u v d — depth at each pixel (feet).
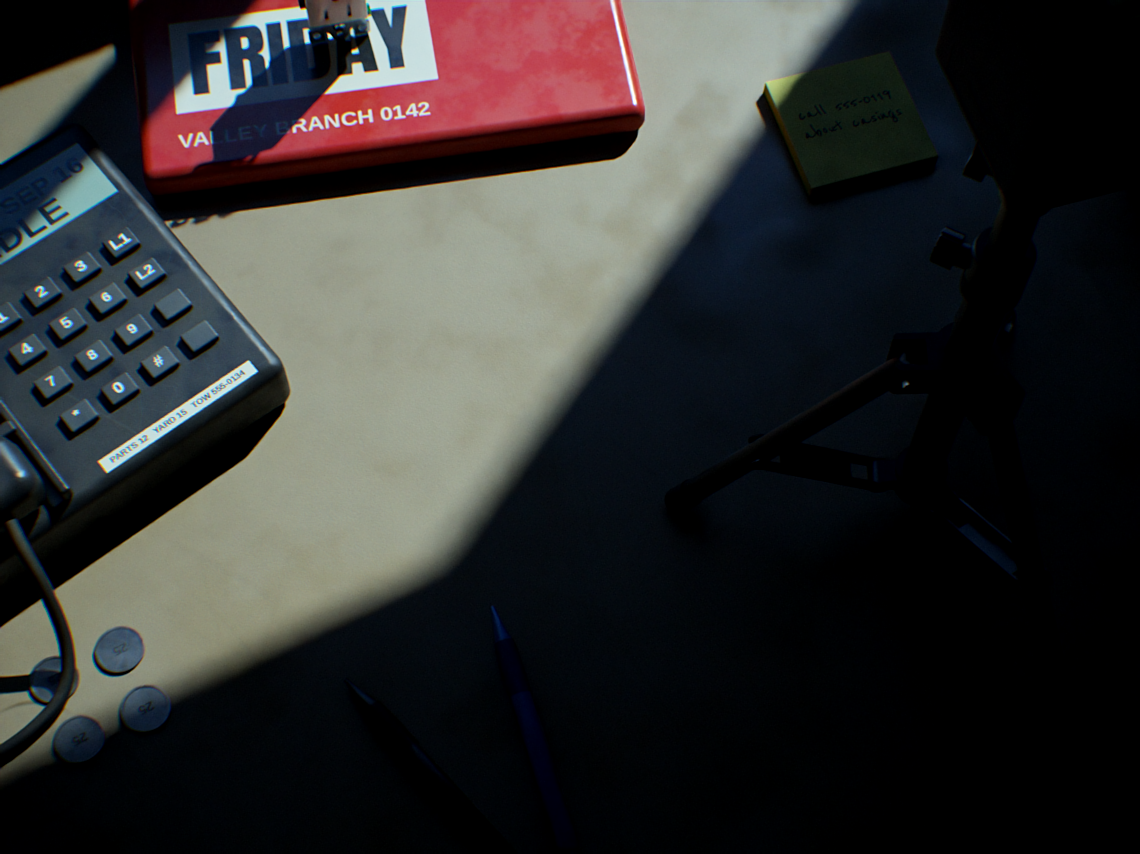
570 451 3.318
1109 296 3.461
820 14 3.742
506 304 3.448
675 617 3.182
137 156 3.587
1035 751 3.082
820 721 3.103
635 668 3.142
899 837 3.019
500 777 3.059
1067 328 3.431
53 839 3.012
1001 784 3.058
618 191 3.557
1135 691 3.128
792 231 3.519
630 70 3.595
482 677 3.134
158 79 3.577
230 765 3.066
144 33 3.625
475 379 3.380
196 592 3.198
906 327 3.430
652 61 3.690
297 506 3.269
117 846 3.007
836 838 3.018
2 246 3.343
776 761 3.073
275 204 3.541
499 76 3.584
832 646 3.160
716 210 3.539
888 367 2.856
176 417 3.195
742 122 3.627
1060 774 3.066
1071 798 3.048
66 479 3.145
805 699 3.120
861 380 2.901
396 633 3.167
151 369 3.222
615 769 3.066
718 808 3.039
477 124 3.535
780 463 3.092
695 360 3.398
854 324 3.433
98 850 3.004
